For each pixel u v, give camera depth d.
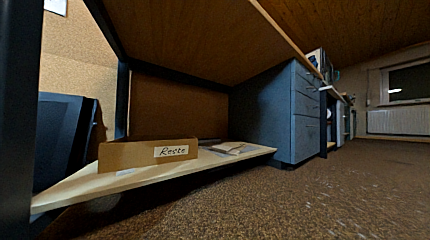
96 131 0.501
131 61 0.525
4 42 0.106
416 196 0.346
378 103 2.047
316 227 0.236
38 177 0.353
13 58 0.112
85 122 0.459
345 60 2.216
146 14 0.320
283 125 0.532
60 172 0.376
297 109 0.510
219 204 0.300
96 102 0.496
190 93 0.769
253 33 0.381
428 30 1.510
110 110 0.529
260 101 0.657
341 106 1.046
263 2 1.192
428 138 1.660
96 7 0.267
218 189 0.370
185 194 0.342
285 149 0.520
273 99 0.583
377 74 2.066
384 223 0.248
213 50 0.470
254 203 0.306
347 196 0.342
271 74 0.598
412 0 1.156
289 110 0.510
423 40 1.684
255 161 0.665
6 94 0.108
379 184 0.416
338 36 1.634
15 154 0.116
